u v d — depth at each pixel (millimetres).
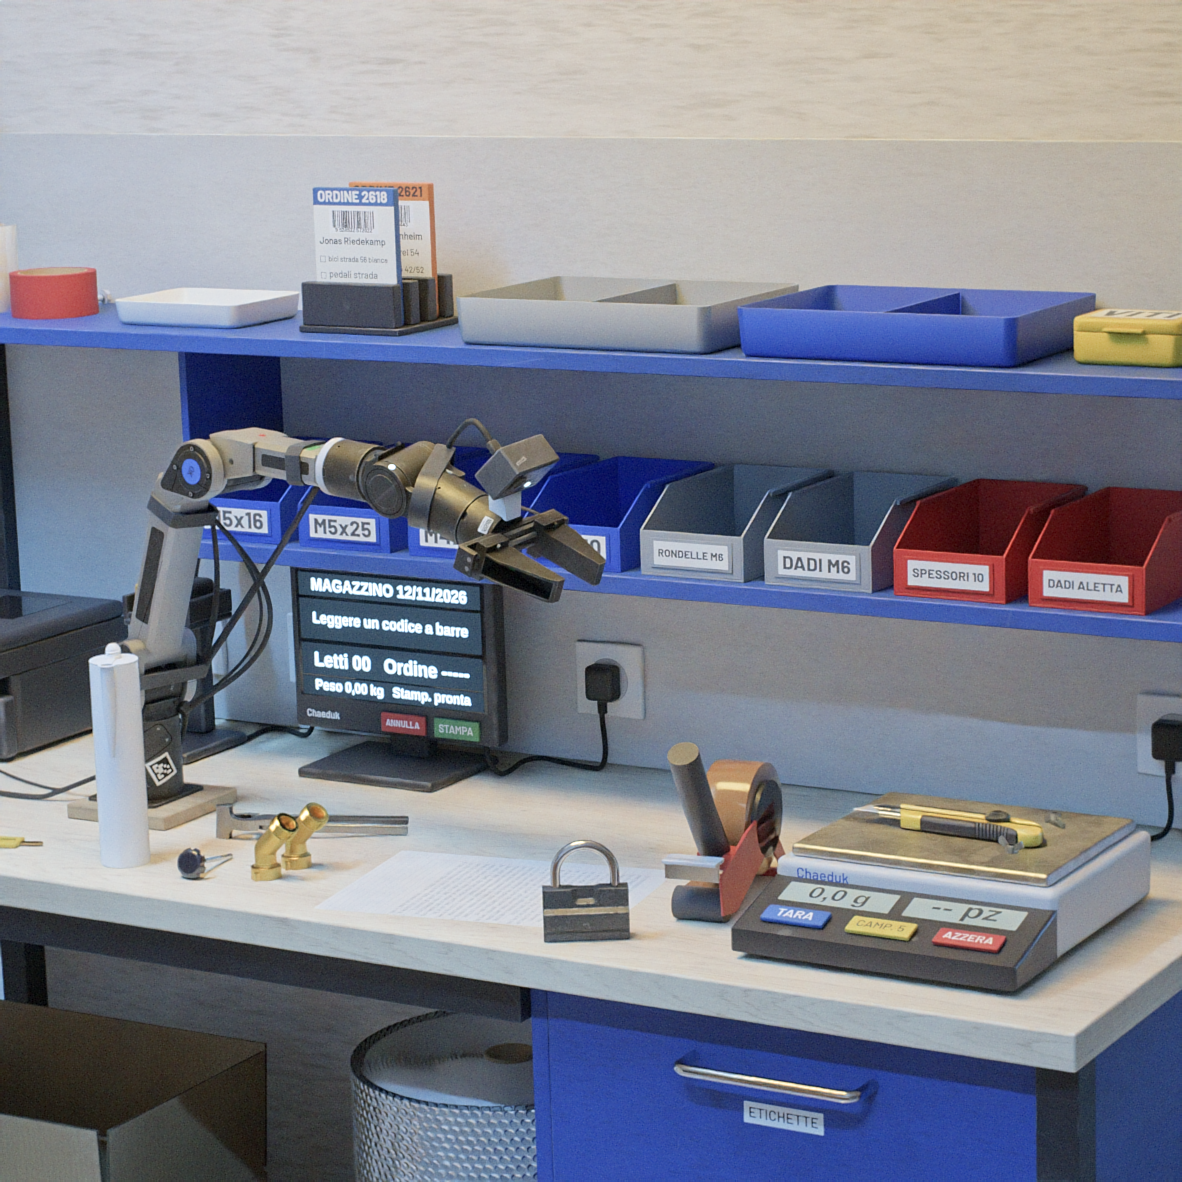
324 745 3904
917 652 3550
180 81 3946
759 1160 3071
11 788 3754
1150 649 3415
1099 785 3472
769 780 3256
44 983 4262
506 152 3695
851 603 3320
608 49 3647
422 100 3780
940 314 3397
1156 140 3350
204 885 3352
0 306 3936
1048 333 3263
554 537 3265
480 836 3498
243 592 3991
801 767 3648
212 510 3549
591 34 3655
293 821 3352
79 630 3956
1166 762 3398
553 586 3191
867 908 3045
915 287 3463
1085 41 3369
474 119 3750
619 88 3649
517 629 3803
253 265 3896
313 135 3821
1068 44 3379
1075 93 3385
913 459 3511
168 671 3579
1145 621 3165
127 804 3410
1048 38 3389
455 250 3752
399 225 3605
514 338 3478
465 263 3748
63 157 4009
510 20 3703
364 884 3337
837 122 3524
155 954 3380
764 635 3641
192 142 3908
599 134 3672
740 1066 3063
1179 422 3354
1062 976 2985
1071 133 3395
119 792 3406
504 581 3210
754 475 3594
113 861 3421
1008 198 3403
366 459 3333
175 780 3615
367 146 3786
